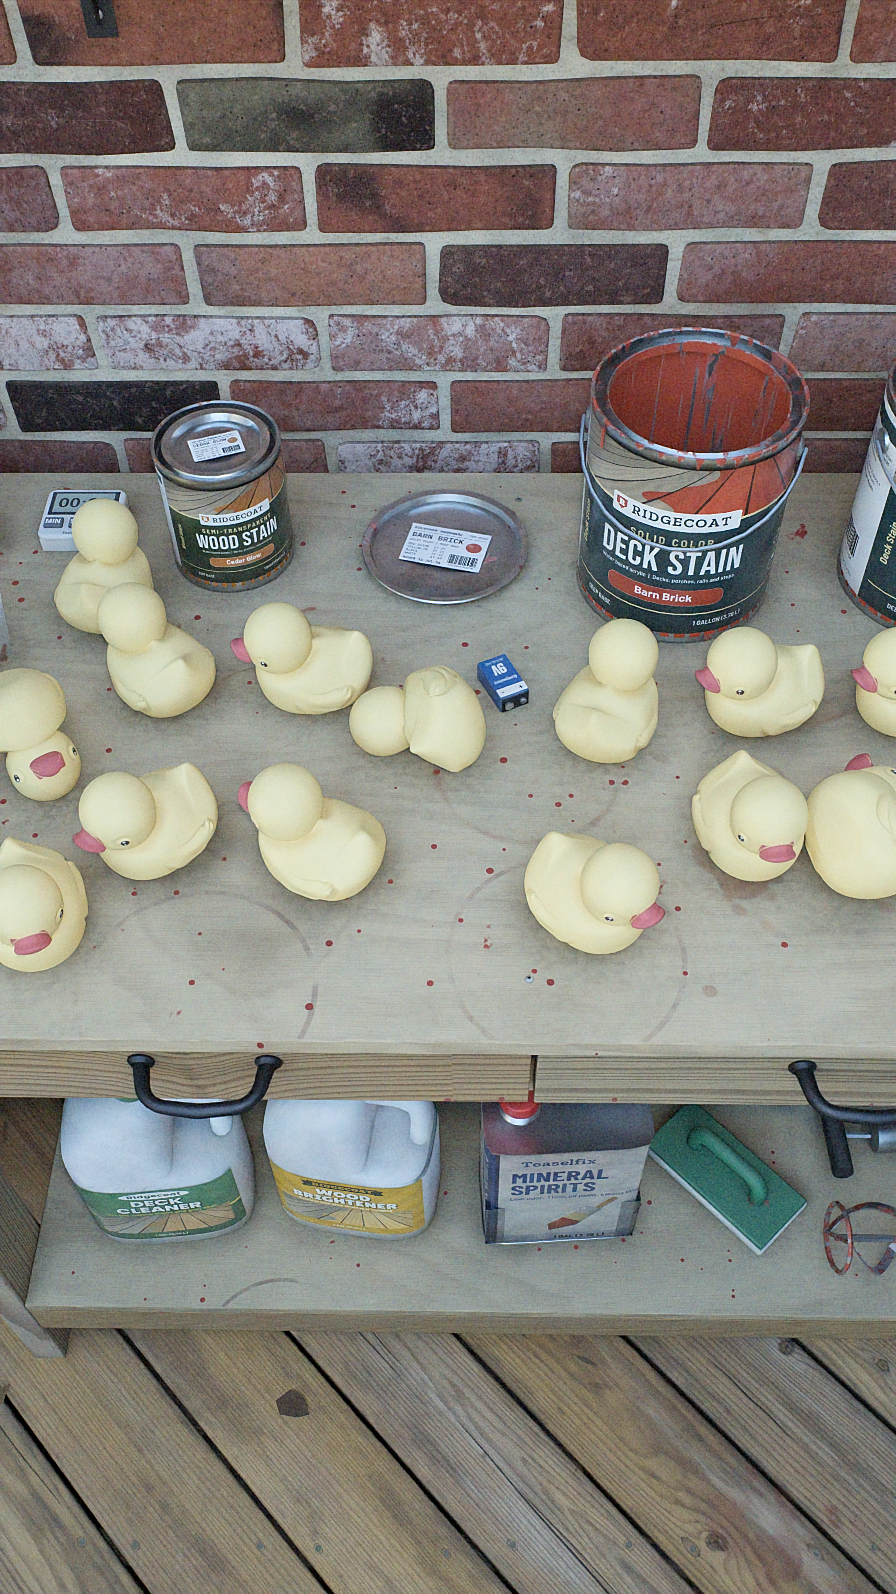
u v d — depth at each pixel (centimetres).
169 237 119.9
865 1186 158.0
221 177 115.1
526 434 135.8
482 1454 159.8
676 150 113.1
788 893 101.6
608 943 95.5
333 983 97.5
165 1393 164.4
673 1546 153.7
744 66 107.7
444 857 104.0
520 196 115.9
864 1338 155.0
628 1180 142.0
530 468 138.6
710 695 108.5
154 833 99.8
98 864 104.0
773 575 122.1
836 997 96.2
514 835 105.1
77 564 116.0
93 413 134.2
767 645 104.3
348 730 111.8
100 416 134.5
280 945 99.4
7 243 120.6
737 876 100.6
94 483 131.0
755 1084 105.4
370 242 120.0
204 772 109.3
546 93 109.3
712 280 121.8
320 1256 154.0
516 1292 151.2
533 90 109.1
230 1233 155.7
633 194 115.7
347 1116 136.5
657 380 115.6
